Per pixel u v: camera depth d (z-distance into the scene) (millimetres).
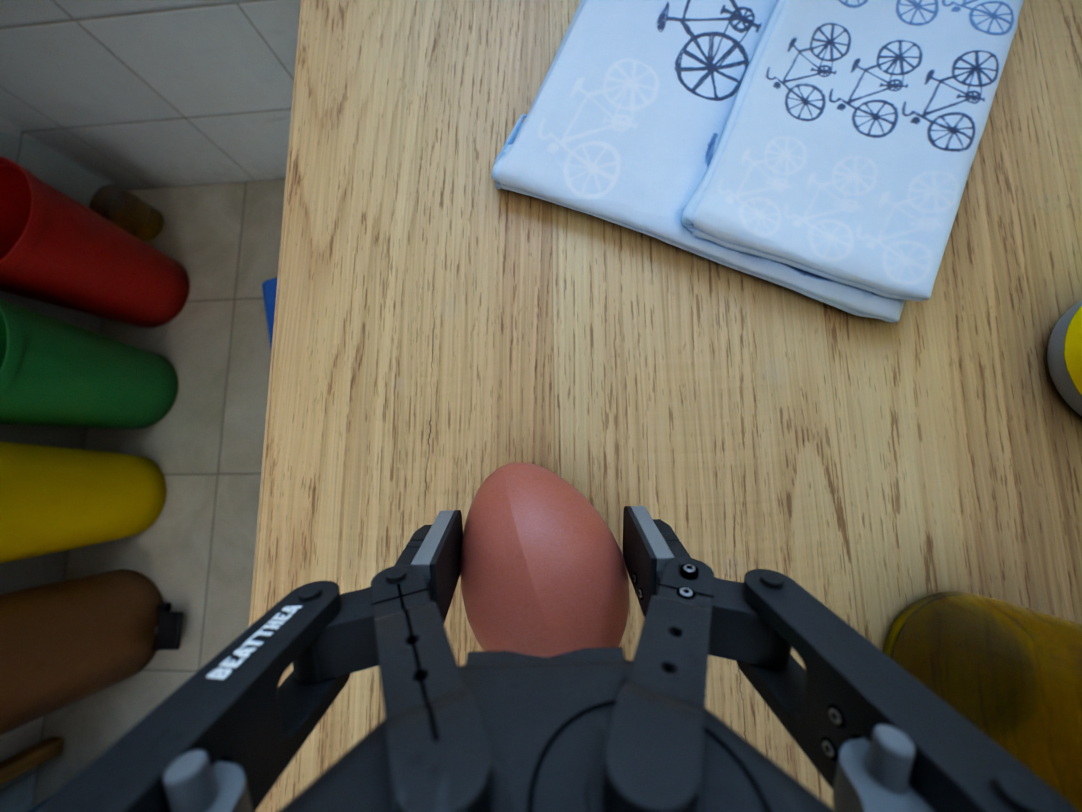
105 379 874
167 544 991
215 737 67
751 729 165
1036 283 179
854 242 171
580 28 200
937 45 181
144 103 875
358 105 219
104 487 871
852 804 63
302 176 216
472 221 205
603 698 70
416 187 210
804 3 187
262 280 1067
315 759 177
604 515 181
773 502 176
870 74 184
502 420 190
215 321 1062
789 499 175
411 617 82
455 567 137
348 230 210
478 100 214
